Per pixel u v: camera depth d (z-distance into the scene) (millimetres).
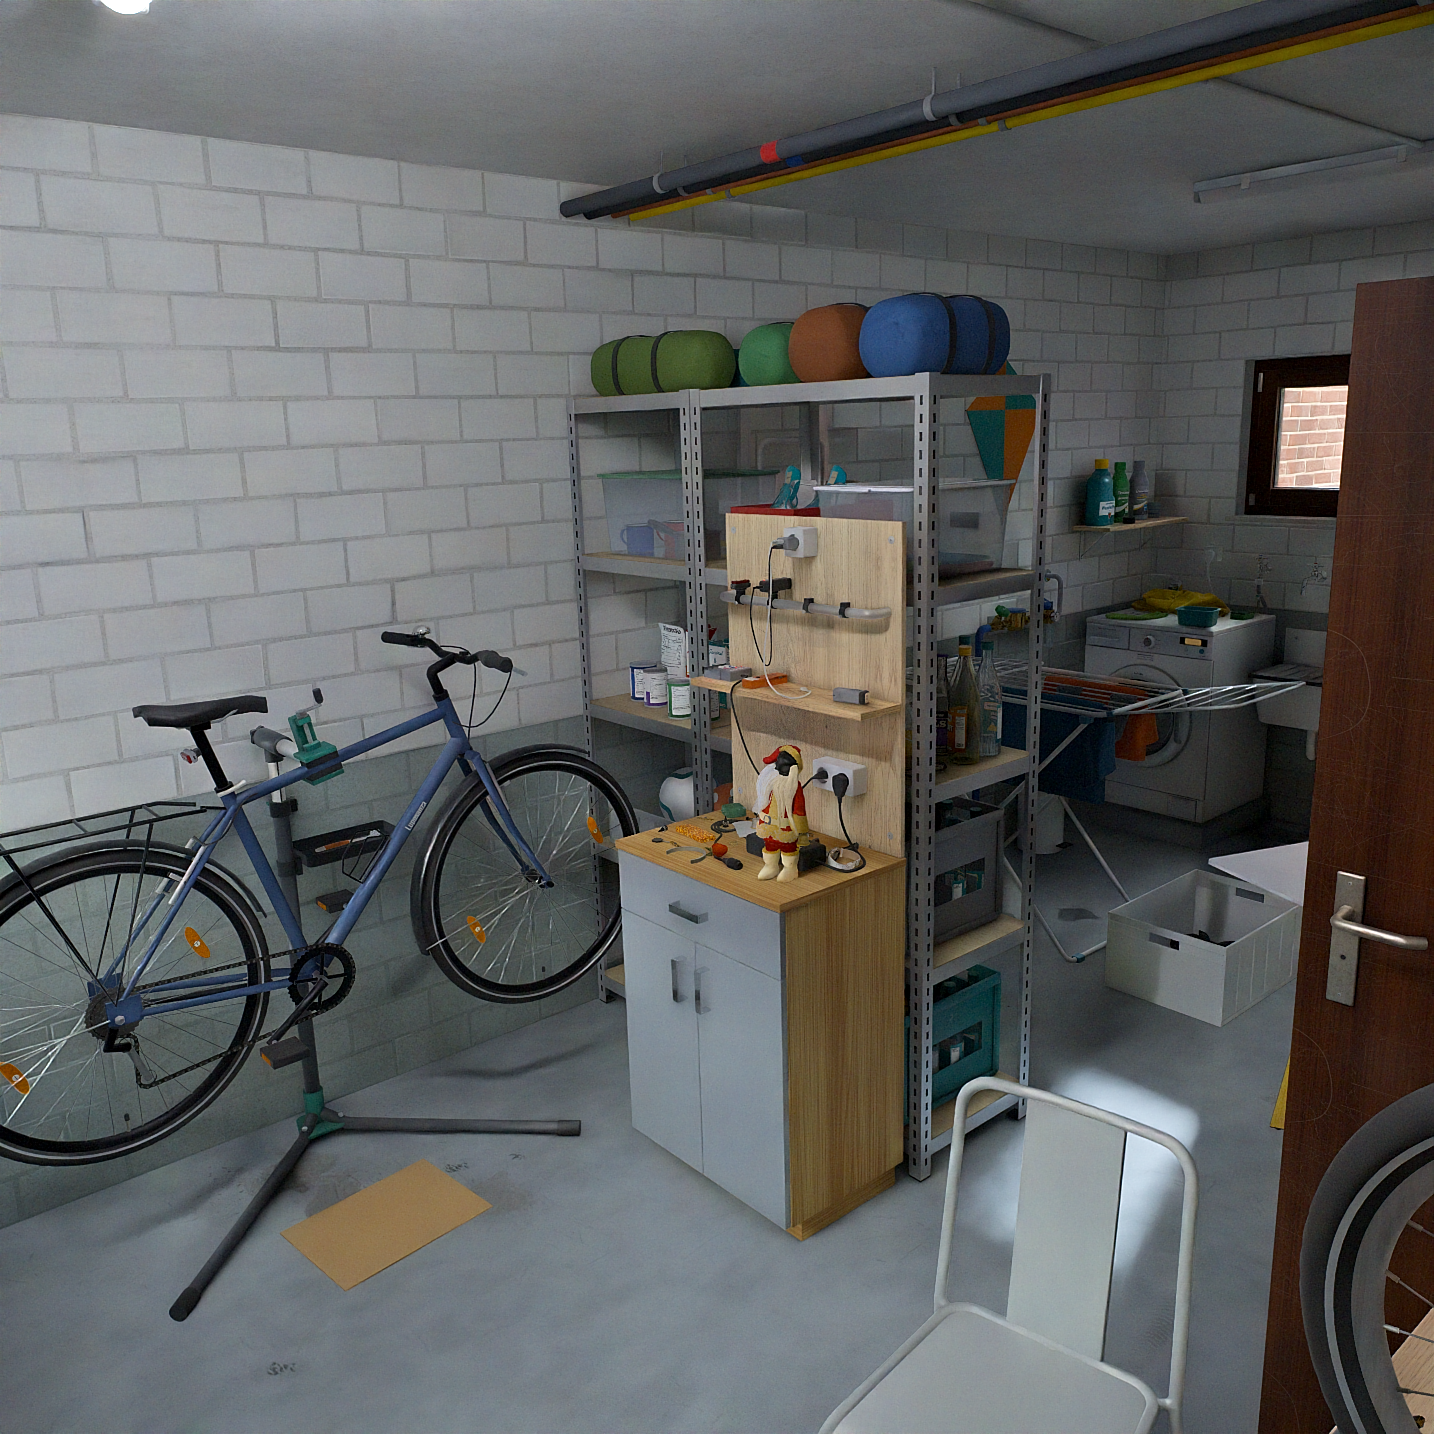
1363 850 1898
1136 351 5492
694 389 3139
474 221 3323
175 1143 3182
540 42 2248
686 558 3282
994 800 5321
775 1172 2734
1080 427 5301
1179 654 5153
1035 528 2938
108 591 2870
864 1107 2858
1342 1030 1973
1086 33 2297
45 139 2648
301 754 2812
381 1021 3522
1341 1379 948
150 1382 2442
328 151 3042
